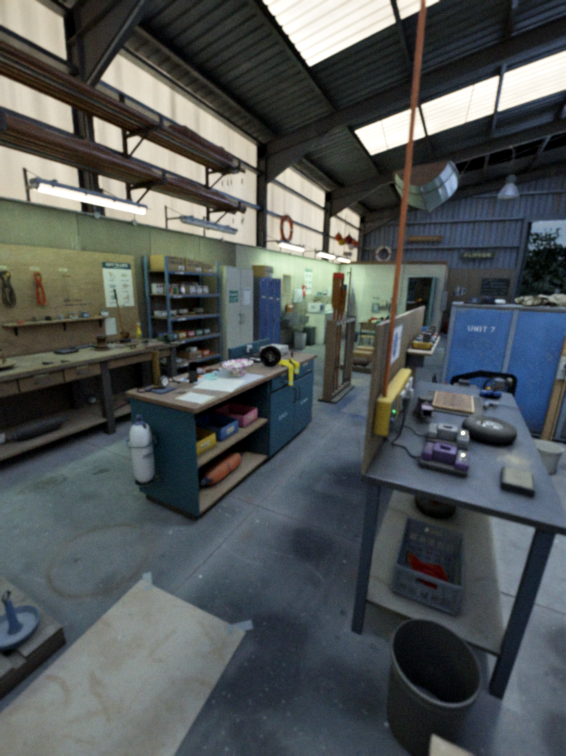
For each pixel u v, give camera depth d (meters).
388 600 1.577
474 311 3.879
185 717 1.291
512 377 3.626
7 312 3.284
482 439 1.692
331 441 3.719
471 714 1.316
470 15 4.440
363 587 1.560
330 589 1.889
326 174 9.265
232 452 3.220
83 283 3.921
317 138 6.366
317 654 1.544
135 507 2.546
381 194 11.741
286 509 2.570
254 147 6.883
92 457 3.255
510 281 11.895
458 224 12.430
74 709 1.300
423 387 2.650
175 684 1.404
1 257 3.171
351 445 3.635
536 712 1.318
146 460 2.235
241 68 4.880
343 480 2.973
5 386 2.773
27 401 3.583
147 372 4.986
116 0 3.156
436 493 1.277
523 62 5.567
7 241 3.211
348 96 5.932
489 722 1.289
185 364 5.036
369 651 1.560
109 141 4.175
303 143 6.508
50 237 3.548
